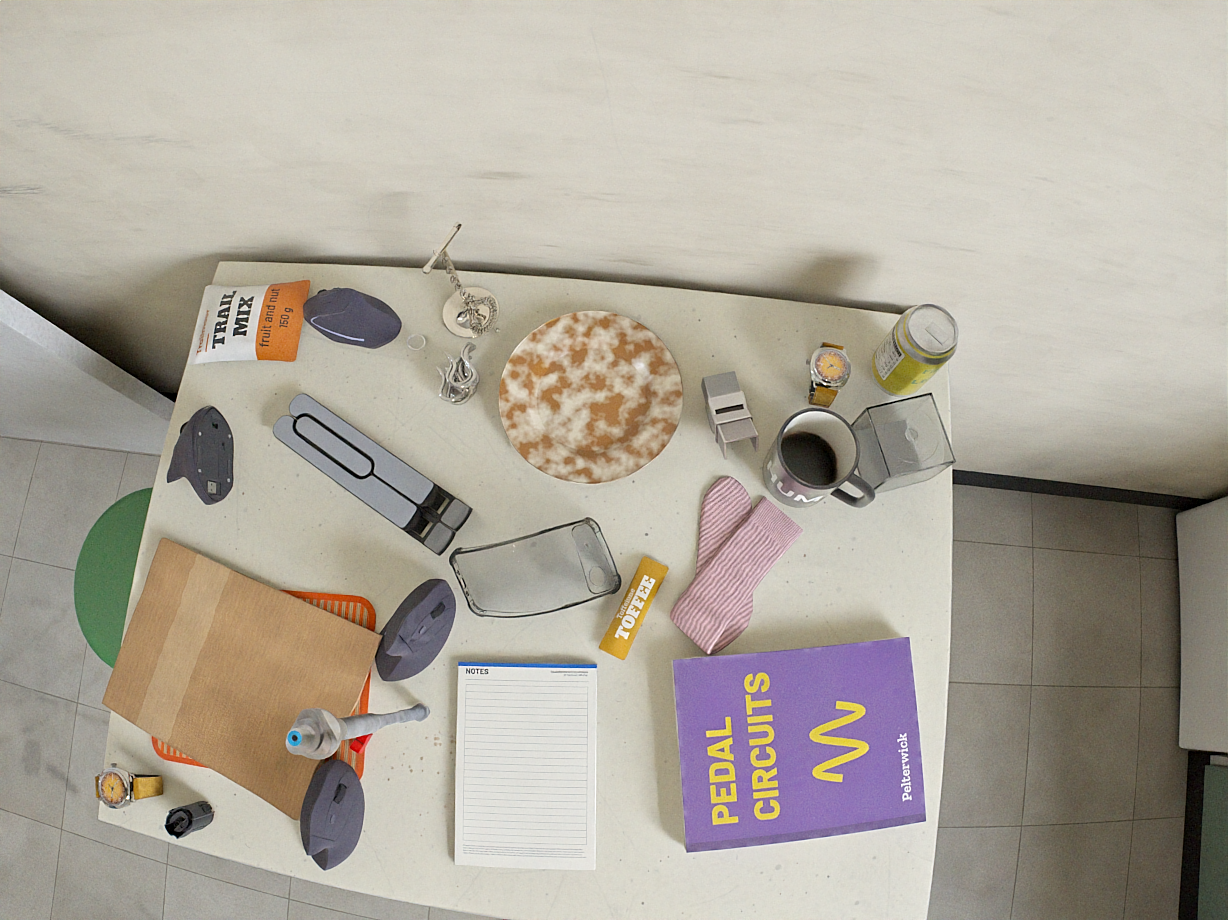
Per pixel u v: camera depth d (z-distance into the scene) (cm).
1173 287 68.2
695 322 81.4
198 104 58.6
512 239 79.8
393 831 67.2
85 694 140.5
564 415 78.1
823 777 66.4
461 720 69.5
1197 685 128.6
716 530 74.7
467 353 77.5
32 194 72.6
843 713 68.0
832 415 68.4
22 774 135.1
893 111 53.4
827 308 81.9
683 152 62.5
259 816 67.3
